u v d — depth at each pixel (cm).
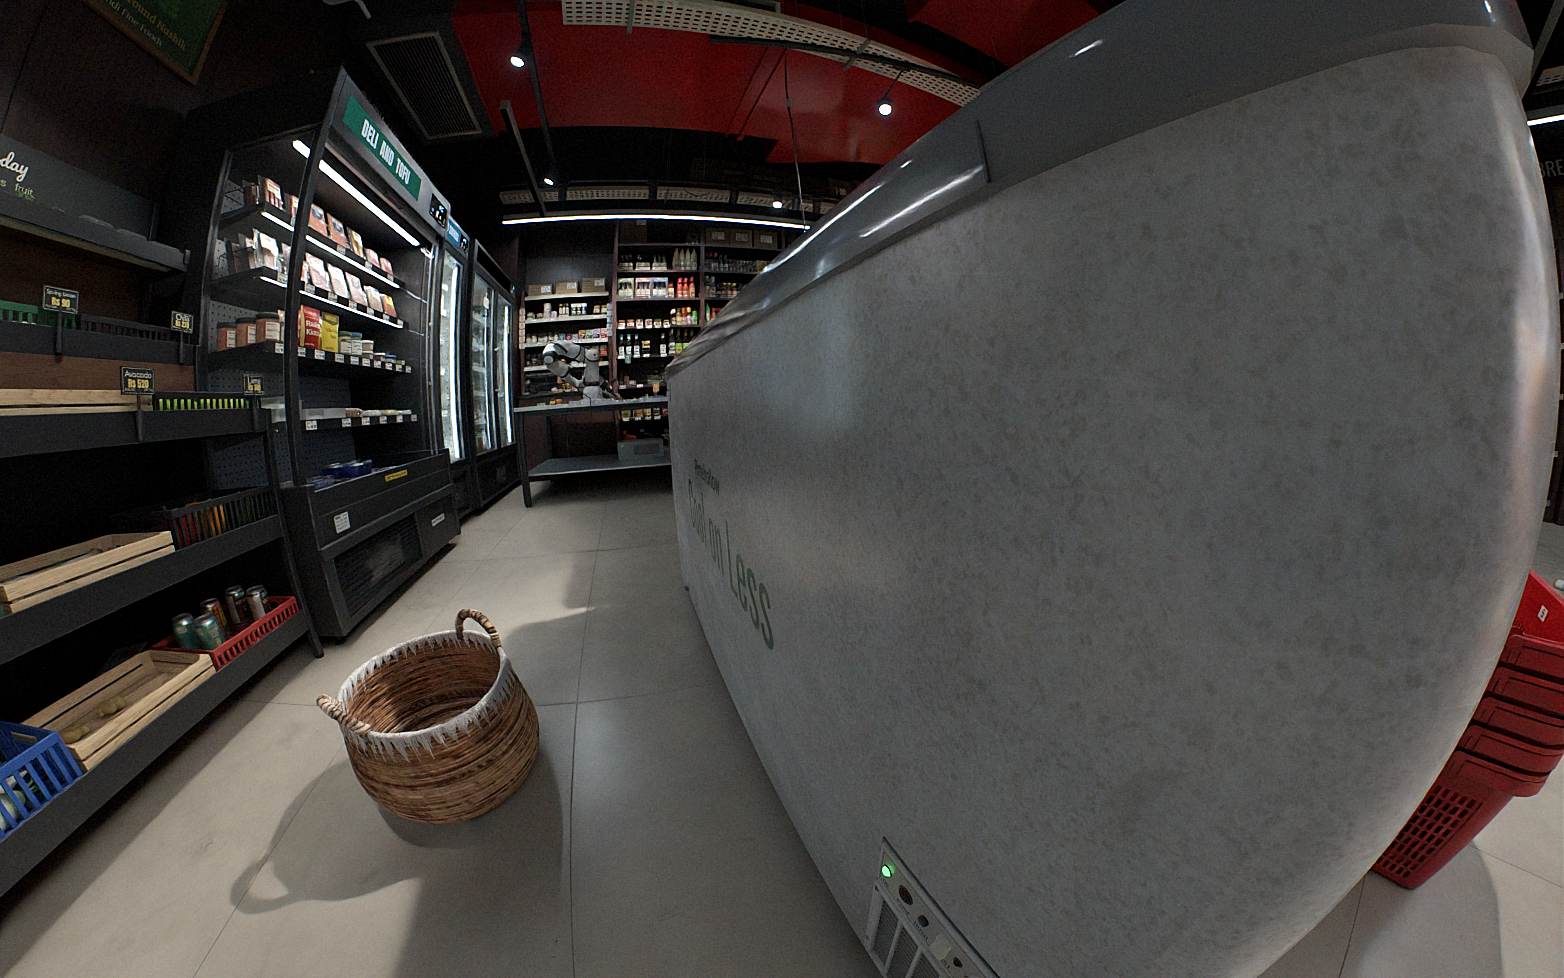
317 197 88.3
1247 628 7.0
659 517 257.0
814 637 36.0
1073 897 10.1
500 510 270.0
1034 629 14.5
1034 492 14.6
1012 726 15.2
